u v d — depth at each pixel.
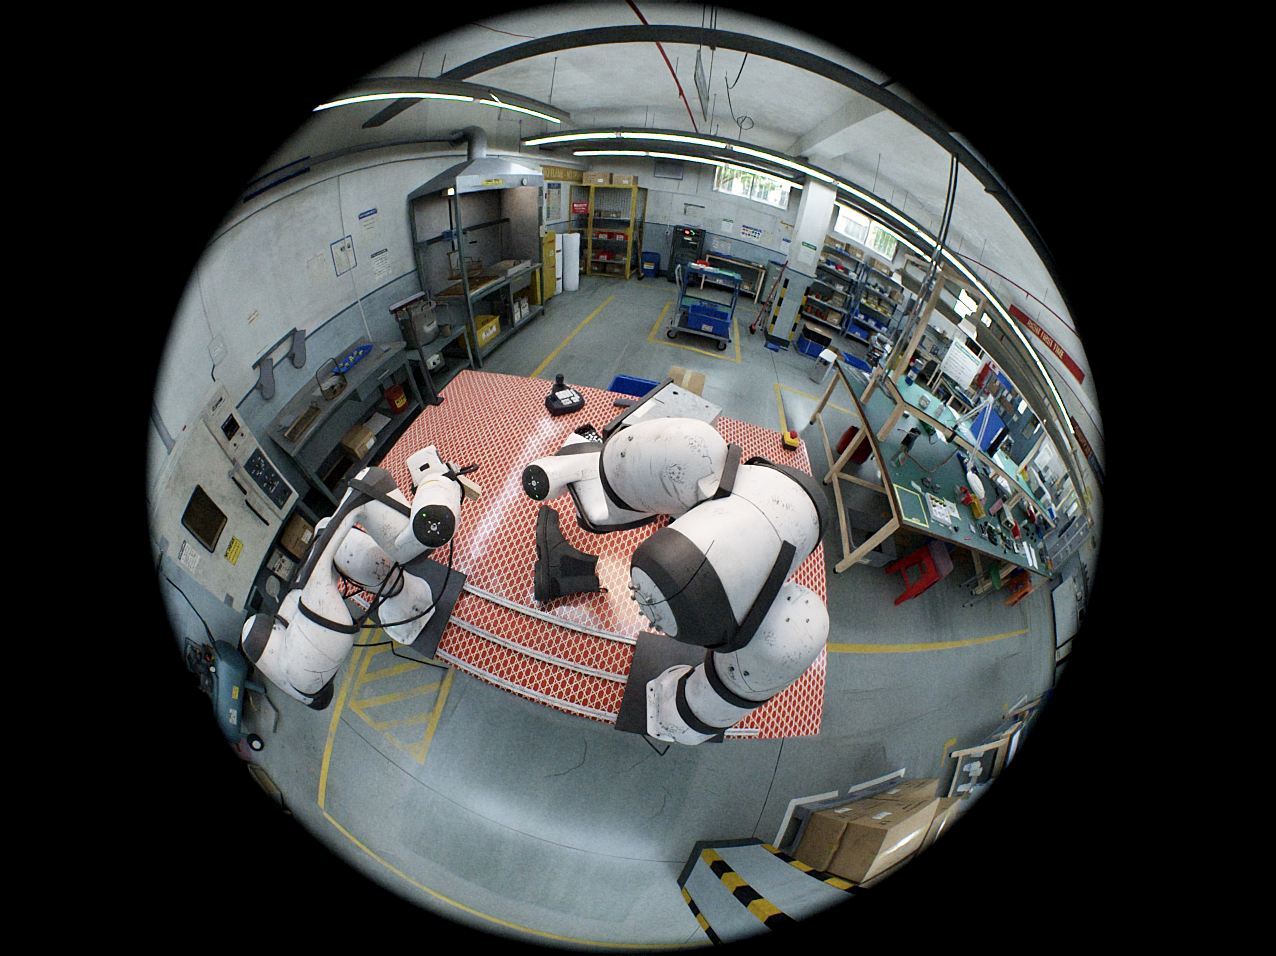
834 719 1.114
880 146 0.830
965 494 1.238
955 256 1.365
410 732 0.935
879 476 2.414
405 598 0.646
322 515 1.652
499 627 0.763
